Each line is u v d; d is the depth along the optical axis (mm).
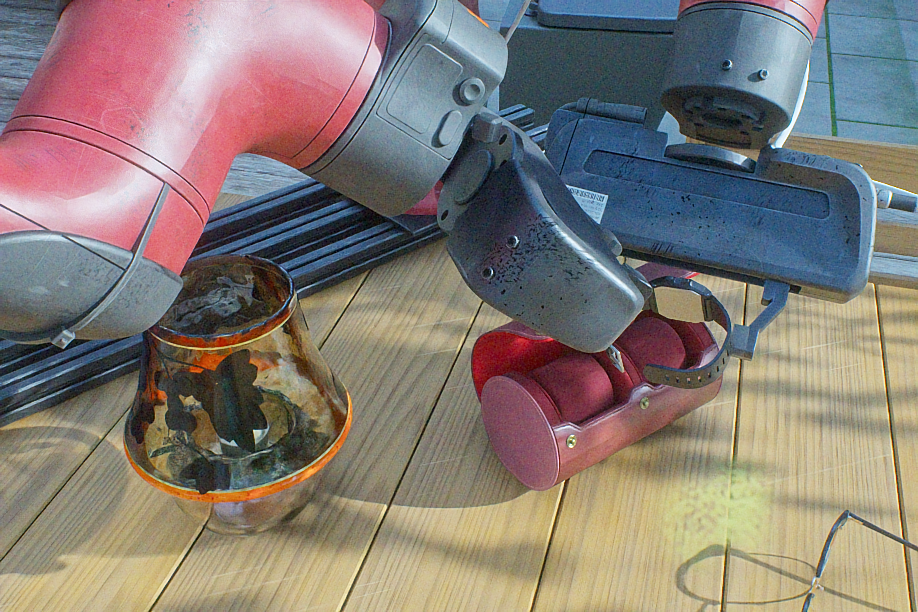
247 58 410
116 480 805
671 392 802
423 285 1040
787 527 767
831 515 777
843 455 832
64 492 794
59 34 396
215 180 410
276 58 418
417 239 1090
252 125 427
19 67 3507
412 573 729
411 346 953
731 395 895
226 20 403
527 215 441
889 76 3461
